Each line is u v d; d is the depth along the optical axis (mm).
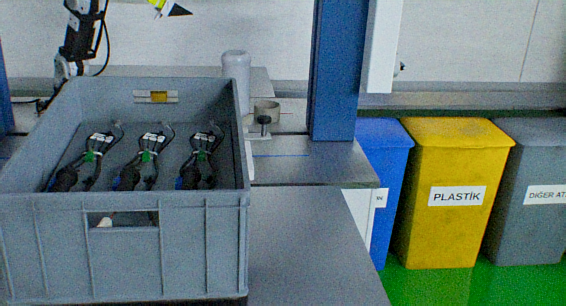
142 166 1197
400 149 2188
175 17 2327
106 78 1364
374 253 2417
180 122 1437
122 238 893
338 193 1341
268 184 1375
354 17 1474
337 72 1534
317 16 1542
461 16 2477
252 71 2218
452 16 2472
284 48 2441
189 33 2363
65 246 887
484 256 2607
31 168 1023
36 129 1058
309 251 1117
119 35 2331
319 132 1606
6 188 898
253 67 2269
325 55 1509
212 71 2192
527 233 2470
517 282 2439
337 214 1252
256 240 1143
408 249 2444
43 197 838
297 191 1340
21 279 903
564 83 2664
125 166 1155
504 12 2493
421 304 2275
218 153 1275
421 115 2570
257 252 1105
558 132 2331
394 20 1424
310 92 1638
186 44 2381
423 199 2318
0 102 1537
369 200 1436
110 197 851
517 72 2628
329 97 1563
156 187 1117
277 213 1243
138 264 918
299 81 2489
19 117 1672
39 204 849
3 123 1524
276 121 1736
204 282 950
